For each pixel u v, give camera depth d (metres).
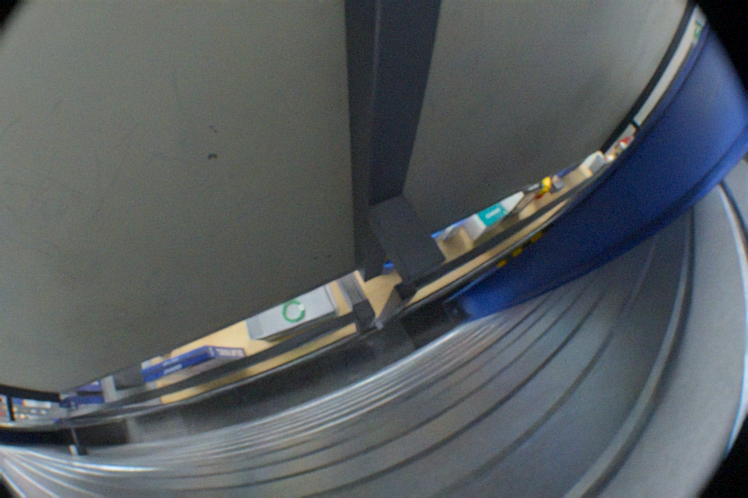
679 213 0.140
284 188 0.214
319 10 0.090
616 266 0.281
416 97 0.135
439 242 1.265
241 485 0.228
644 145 0.199
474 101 0.209
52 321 0.140
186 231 0.192
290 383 1.146
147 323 0.286
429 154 0.267
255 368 1.014
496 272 0.865
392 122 0.148
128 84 0.070
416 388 0.475
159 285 0.232
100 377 0.367
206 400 1.078
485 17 0.115
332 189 0.249
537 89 0.218
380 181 0.204
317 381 1.153
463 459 0.145
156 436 0.927
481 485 0.100
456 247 1.252
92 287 0.162
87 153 0.080
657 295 0.114
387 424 0.344
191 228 0.193
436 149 0.263
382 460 0.212
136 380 0.910
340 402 0.724
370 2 0.074
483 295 1.011
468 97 0.201
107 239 0.139
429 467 0.158
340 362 1.194
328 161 0.210
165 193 0.147
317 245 0.341
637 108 0.395
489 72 0.175
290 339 0.467
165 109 0.098
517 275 0.750
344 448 0.295
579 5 0.086
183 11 0.056
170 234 0.183
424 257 0.210
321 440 0.375
